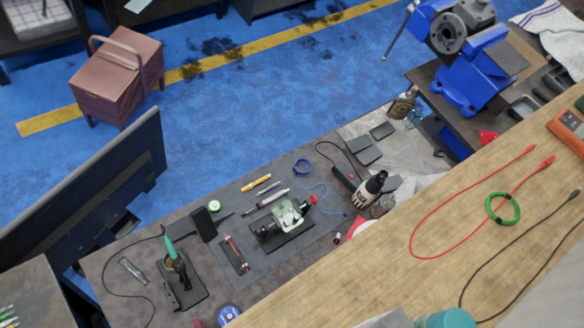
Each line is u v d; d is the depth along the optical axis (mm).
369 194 1391
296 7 3111
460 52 1696
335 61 2914
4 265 1431
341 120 2658
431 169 1653
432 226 755
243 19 2920
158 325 1166
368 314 650
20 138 2137
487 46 1591
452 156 2472
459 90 1742
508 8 3721
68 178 1468
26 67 2354
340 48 2991
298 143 2496
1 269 1431
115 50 2052
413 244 729
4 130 2140
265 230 1265
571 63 1998
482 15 1575
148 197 2127
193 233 1318
